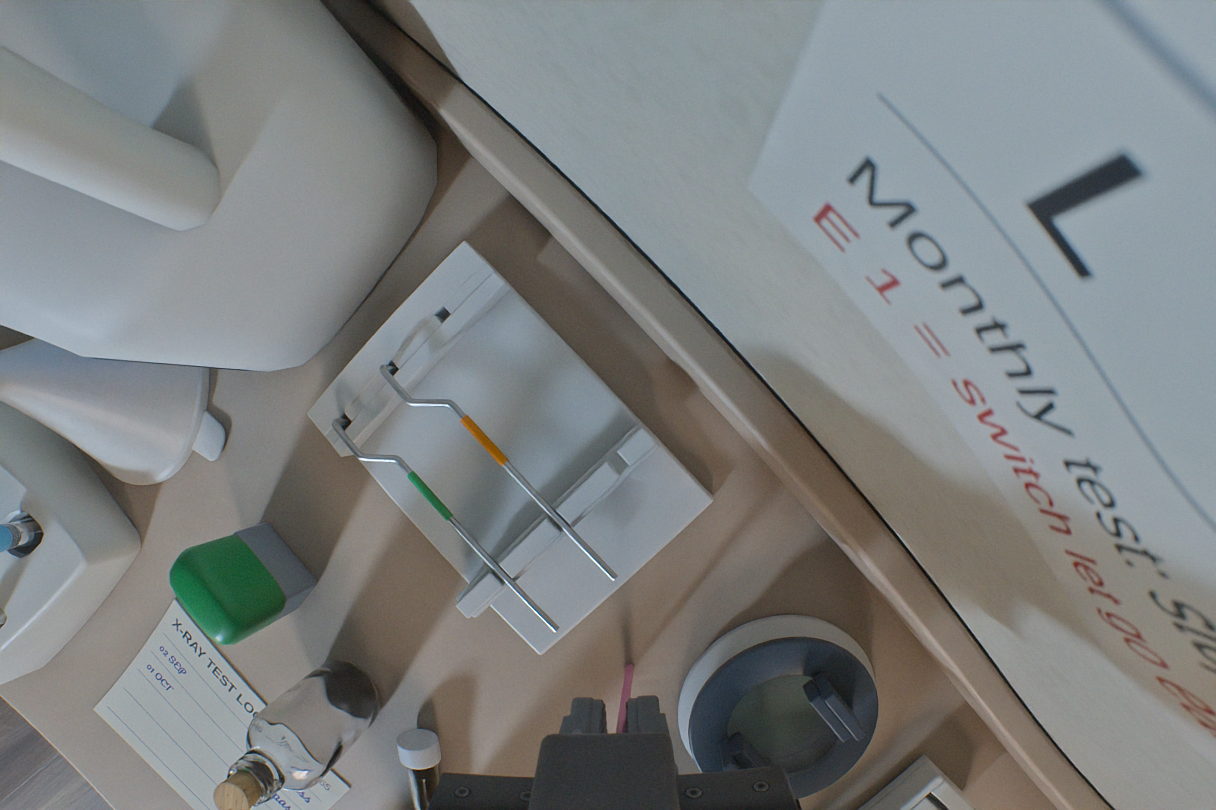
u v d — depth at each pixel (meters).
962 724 0.253
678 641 0.260
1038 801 0.252
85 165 0.102
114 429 0.235
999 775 0.253
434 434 0.254
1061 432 0.055
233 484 0.270
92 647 0.280
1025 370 0.054
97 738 0.282
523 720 0.265
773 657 0.234
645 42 0.072
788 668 0.234
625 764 0.122
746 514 0.256
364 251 0.228
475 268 0.239
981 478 0.093
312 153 0.161
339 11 0.208
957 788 0.244
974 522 0.113
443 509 0.231
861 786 0.257
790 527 0.255
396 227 0.238
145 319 0.145
